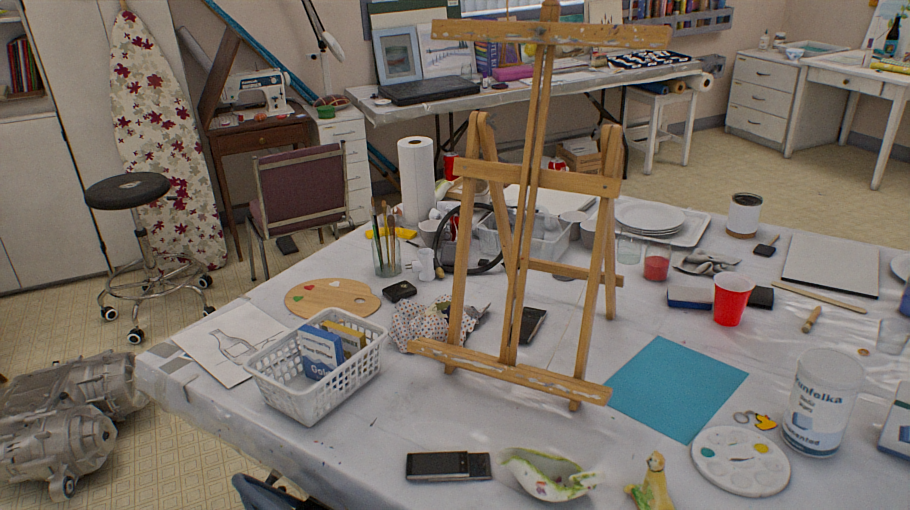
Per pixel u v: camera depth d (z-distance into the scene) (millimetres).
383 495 1204
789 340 1556
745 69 4765
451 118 3762
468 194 1396
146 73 3043
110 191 2775
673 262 1903
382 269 1924
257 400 1452
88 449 2143
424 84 3680
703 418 1336
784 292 1739
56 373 2325
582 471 1182
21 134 3041
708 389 1413
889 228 3578
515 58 4201
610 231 1427
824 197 3973
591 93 4645
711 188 4173
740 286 1620
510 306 1365
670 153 4770
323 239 3738
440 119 4269
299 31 3687
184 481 2204
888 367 1452
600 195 1252
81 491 2187
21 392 2261
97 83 3055
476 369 1384
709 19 4687
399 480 1230
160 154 3193
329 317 1560
